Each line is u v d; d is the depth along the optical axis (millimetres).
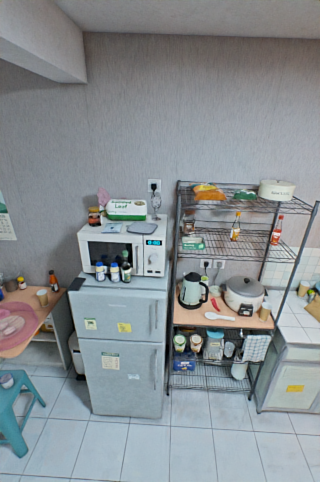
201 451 1478
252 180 1407
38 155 1388
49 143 1354
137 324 1188
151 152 1355
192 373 1958
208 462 1430
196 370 1984
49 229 1615
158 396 1478
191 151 1344
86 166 1407
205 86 1196
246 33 1066
